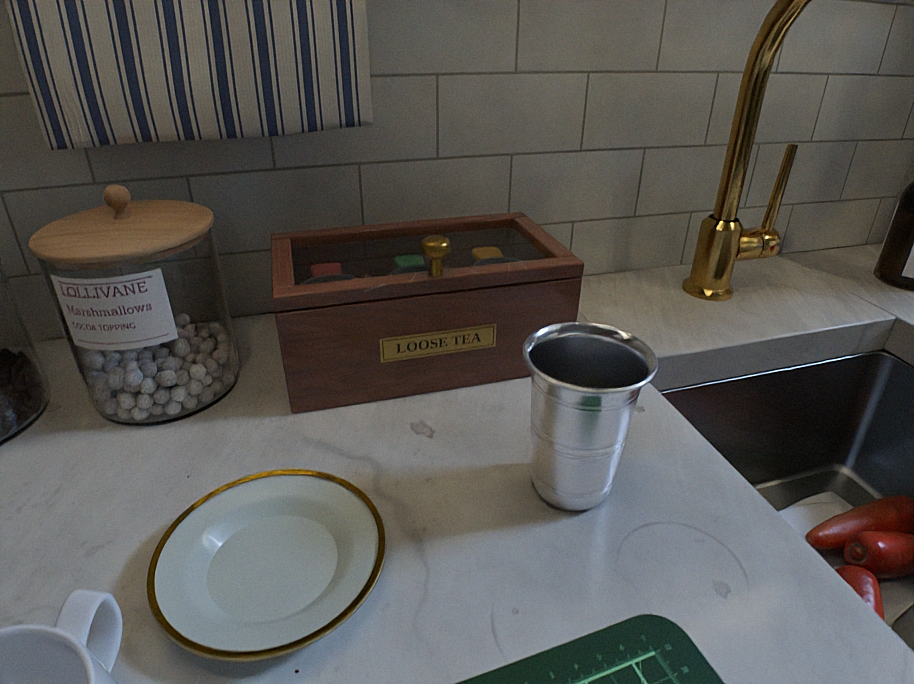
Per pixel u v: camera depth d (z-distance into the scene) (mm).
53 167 463
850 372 599
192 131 412
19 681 230
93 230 371
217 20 383
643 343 331
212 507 333
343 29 413
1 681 226
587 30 529
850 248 749
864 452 628
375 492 366
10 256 485
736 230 575
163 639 276
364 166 535
